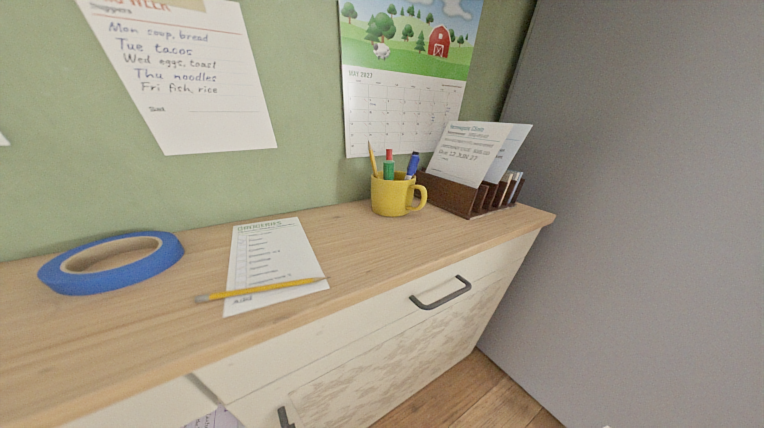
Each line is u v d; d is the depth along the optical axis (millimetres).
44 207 282
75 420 176
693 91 344
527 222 443
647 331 471
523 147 563
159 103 285
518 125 437
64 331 203
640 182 417
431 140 536
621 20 381
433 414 734
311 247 338
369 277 282
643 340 481
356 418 541
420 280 346
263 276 276
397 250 339
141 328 208
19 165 256
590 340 566
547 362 682
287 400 329
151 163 312
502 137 401
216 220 393
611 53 400
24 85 231
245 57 303
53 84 240
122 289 250
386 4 350
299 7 306
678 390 458
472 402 768
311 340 282
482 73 520
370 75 391
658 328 456
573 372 626
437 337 534
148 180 319
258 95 331
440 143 507
